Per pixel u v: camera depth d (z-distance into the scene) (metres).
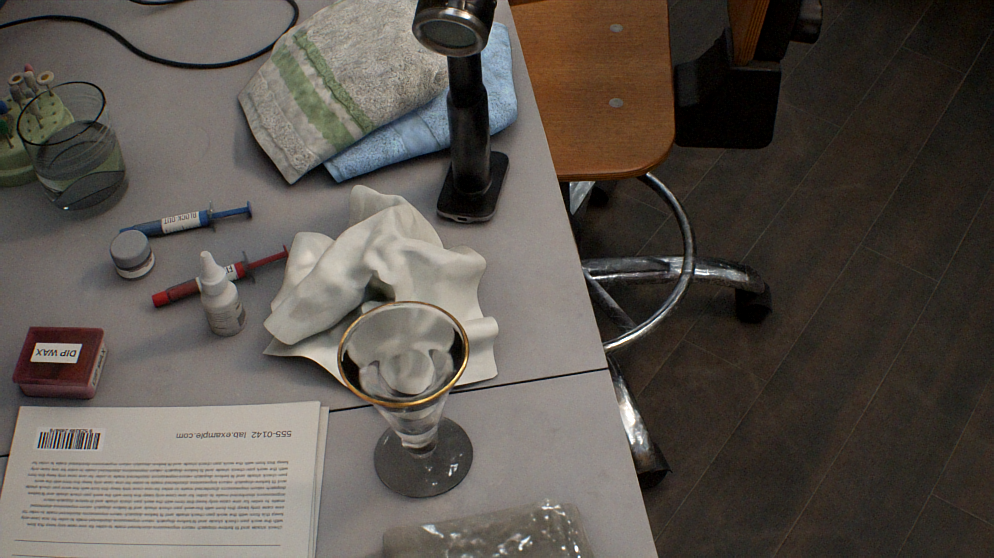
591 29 1.459
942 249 1.886
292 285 0.770
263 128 0.870
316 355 0.740
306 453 0.706
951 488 1.588
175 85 0.952
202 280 0.738
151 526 0.674
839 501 1.588
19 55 1.003
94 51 0.995
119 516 0.679
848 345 1.766
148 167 0.887
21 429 0.720
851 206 1.959
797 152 2.051
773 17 1.305
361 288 0.736
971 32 2.279
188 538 0.669
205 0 1.033
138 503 0.685
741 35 1.283
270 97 0.890
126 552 0.663
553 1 1.500
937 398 1.691
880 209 1.952
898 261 1.873
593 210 1.977
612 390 0.730
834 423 1.674
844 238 1.912
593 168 1.286
